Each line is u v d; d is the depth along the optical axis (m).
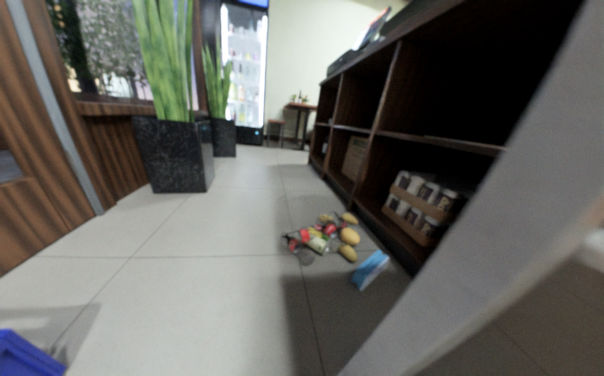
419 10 0.886
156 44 0.620
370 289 0.502
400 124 0.753
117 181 0.736
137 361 0.285
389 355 0.140
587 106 0.051
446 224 0.552
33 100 0.408
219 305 0.404
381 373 0.147
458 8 0.393
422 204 0.581
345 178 1.222
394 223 0.698
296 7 2.561
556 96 0.059
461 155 0.812
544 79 0.529
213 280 0.464
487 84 0.704
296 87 3.125
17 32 0.356
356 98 1.173
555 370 0.329
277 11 2.548
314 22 2.693
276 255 0.584
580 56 0.052
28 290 0.349
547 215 0.061
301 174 1.510
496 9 0.366
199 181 0.894
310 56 2.921
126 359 0.284
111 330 0.319
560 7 0.309
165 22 0.636
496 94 0.672
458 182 0.644
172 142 0.768
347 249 0.596
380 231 0.732
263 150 2.327
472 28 0.453
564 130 0.057
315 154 1.898
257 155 1.991
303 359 0.328
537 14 0.345
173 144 0.773
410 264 0.569
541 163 0.064
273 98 3.150
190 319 0.366
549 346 0.378
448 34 0.506
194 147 0.807
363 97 1.177
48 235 0.464
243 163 1.598
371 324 0.407
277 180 1.285
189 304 0.395
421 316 0.114
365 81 1.128
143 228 0.611
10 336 0.182
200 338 0.336
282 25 2.646
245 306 0.411
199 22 1.414
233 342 0.339
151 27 0.589
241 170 1.396
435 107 0.741
